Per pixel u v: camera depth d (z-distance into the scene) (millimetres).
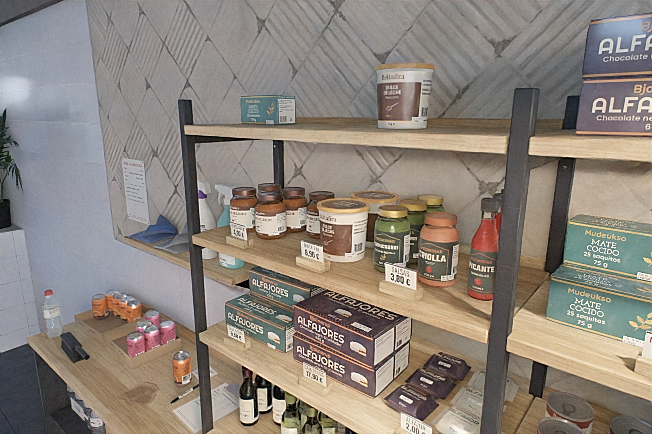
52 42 2305
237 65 1376
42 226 2985
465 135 587
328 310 975
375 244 834
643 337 569
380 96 817
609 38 529
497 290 599
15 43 2677
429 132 654
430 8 934
